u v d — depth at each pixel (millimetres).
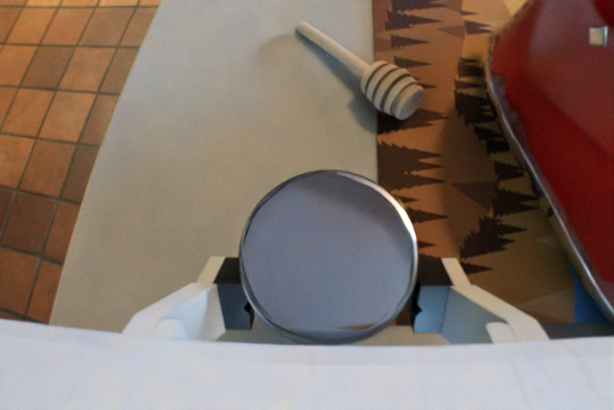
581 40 155
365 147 270
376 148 269
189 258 258
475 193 253
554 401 52
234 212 264
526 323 79
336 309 92
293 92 285
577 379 55
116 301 254
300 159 271
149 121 289
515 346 64
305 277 95
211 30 308
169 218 267
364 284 92
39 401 53
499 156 258
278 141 276
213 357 64
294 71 290
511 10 291
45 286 1034
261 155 274
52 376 58
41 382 57
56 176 1126
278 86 288
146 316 86
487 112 268
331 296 93
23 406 52
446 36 287
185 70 299
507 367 59
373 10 299
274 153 273
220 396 56
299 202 100
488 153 260
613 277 186
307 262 96
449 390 56
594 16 145
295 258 96
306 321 92
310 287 94
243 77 292
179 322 84
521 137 224
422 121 269
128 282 257
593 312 226
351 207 98
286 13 307
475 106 270
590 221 189
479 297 91
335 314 91
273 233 99
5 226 1098
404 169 261
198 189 271
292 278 95
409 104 247
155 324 83
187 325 94
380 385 58
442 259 110
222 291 102
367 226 96
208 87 293
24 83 1244
